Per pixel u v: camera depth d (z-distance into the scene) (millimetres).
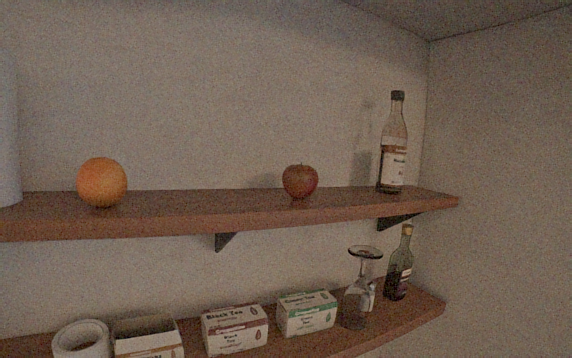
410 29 703
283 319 542
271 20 537
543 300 487
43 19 357
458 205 703
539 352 485
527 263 523
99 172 319
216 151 541
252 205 440
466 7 521
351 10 618
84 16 384
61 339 383
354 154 697
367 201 529
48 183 408
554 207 478
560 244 466
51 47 371
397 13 620
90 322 433
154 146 486
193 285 568
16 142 314
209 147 533
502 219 584
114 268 486
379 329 570
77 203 356
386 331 561
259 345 500
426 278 792
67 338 400
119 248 486
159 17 442
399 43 706
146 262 514
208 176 543
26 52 356
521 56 524
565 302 452
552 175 482
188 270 557
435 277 762
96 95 422
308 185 483
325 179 670
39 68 369
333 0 591
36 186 399
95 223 305
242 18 510
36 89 373
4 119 287
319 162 653
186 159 518
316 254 701
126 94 446
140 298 519
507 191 574
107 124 441
